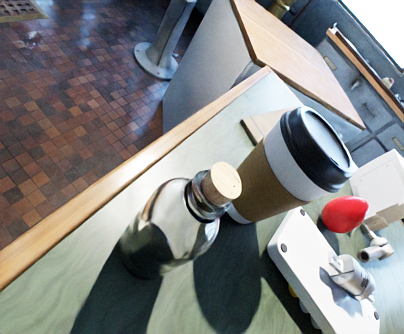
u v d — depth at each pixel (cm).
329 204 28.5
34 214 83.6
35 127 99.6
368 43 179.7
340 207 27.0
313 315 19.6
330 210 27.9
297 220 23.3
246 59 75.1
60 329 11.3
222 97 31.8
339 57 146.5
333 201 28.3
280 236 20.7
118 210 16.1
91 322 12.2
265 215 18.9
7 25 116.6
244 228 21.9
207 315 15.9
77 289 12.6
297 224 22.9
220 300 16.9
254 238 21.9
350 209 26.2
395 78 176.8
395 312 29.3
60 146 101.9
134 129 130.3
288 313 19.7
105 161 110.7
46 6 139.7
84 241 14.0
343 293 21.6
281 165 15.3
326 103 90.2
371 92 145.9
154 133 137.1
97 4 170.2
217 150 25.4
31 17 127.9
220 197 8.5
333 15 187.3
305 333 19.6
